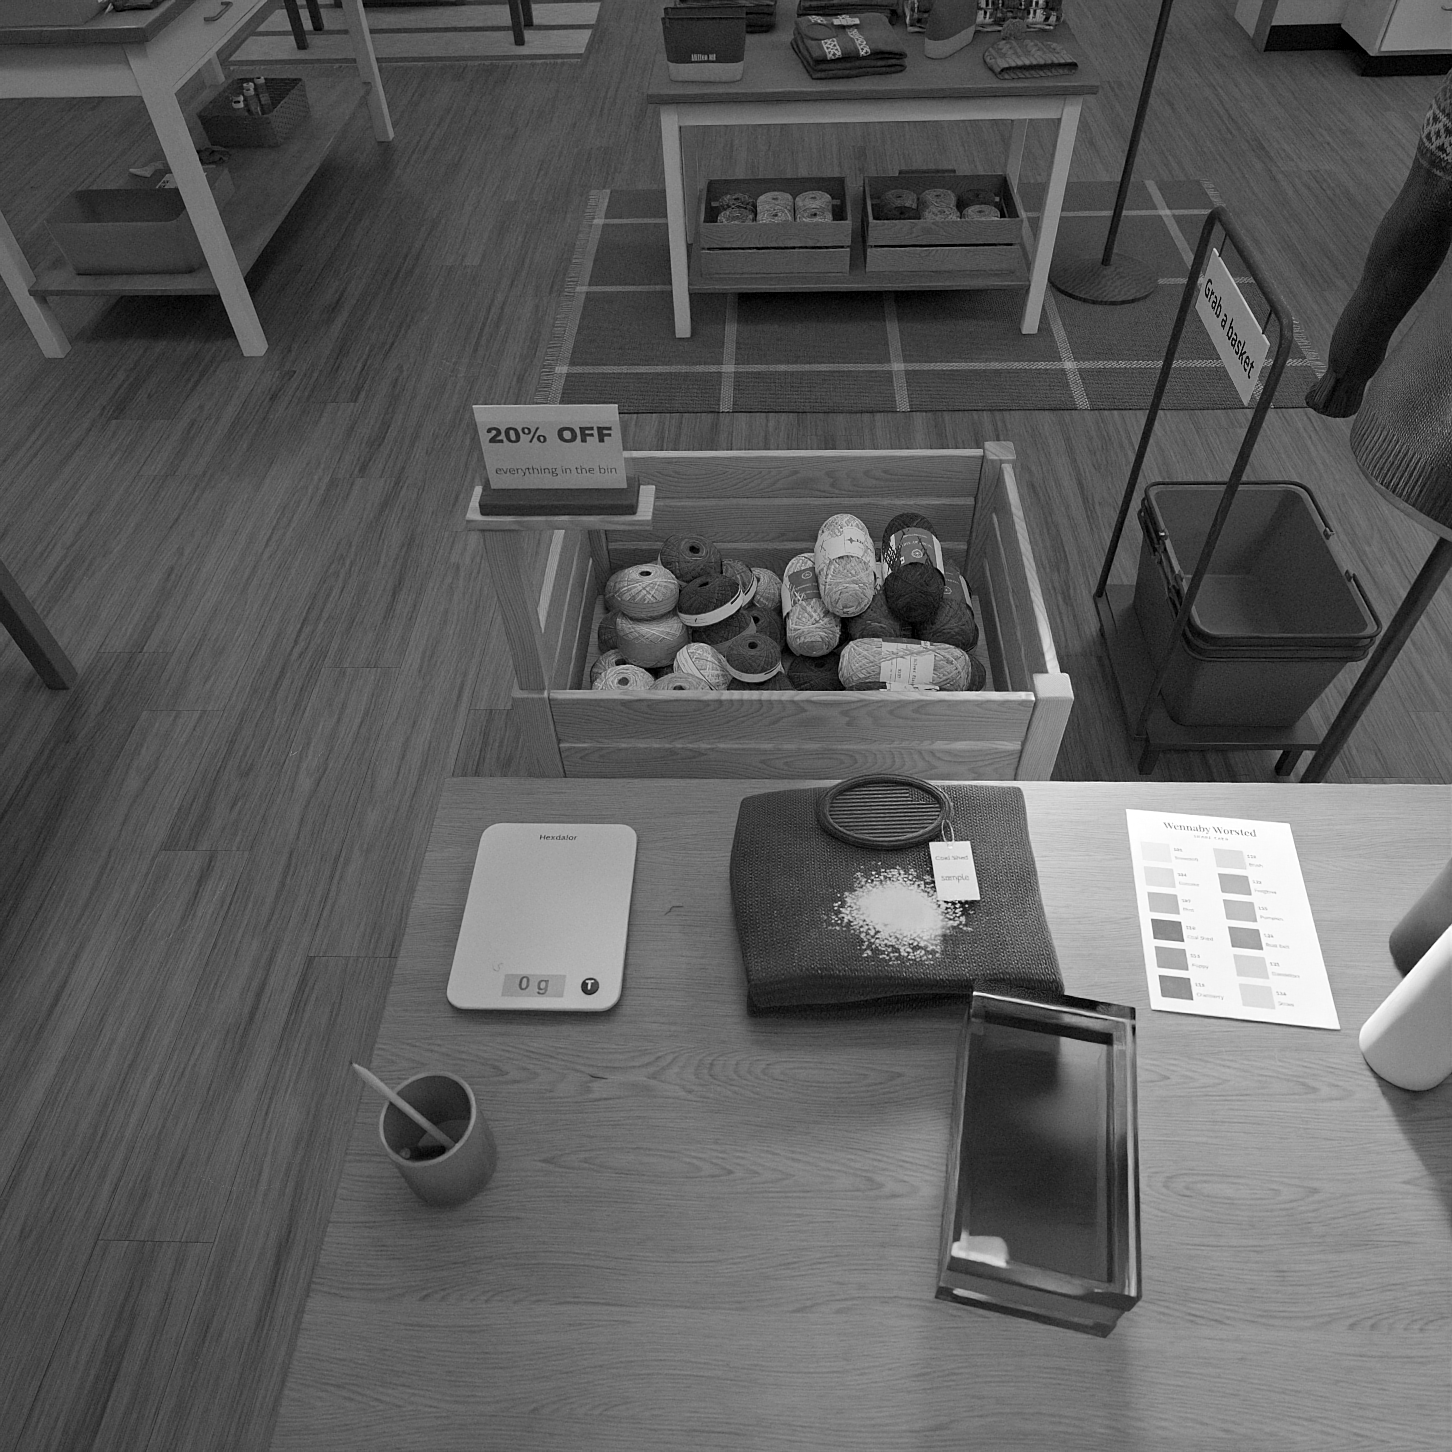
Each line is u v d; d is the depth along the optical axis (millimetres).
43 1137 1779
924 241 3201
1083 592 2569
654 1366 863
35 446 3106
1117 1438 822
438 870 1182
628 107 4687
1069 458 2921
